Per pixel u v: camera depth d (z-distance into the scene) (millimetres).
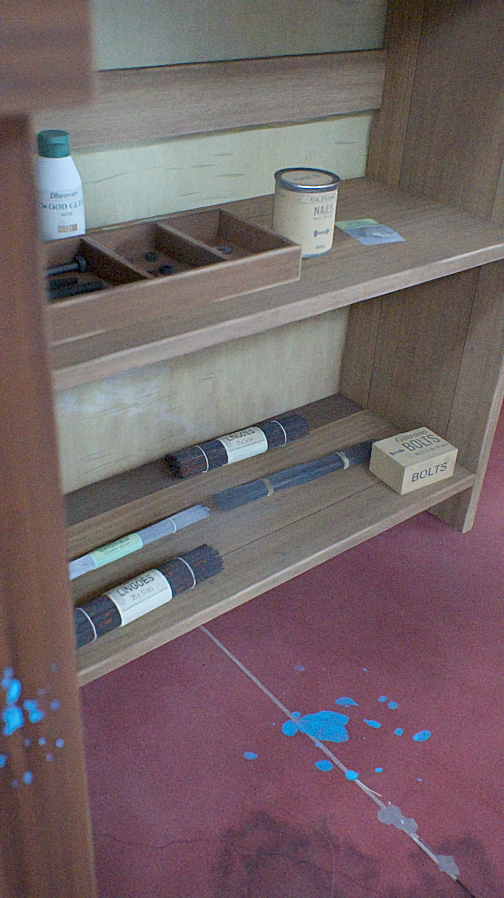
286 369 1440
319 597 1267
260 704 1096
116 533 1176
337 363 1518
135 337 824
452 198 1219
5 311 340
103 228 1067
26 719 459
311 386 1502
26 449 378
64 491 1256
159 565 1126
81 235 932
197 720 1070
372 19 1214
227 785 996
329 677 1140
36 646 438
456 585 1305
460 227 1148
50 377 369
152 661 1147
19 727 458
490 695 1129
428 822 969
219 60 1090
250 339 1354
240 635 1195
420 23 1170
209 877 902
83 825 538
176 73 1032
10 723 450
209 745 1040
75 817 528
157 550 1151
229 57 1097
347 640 1198
